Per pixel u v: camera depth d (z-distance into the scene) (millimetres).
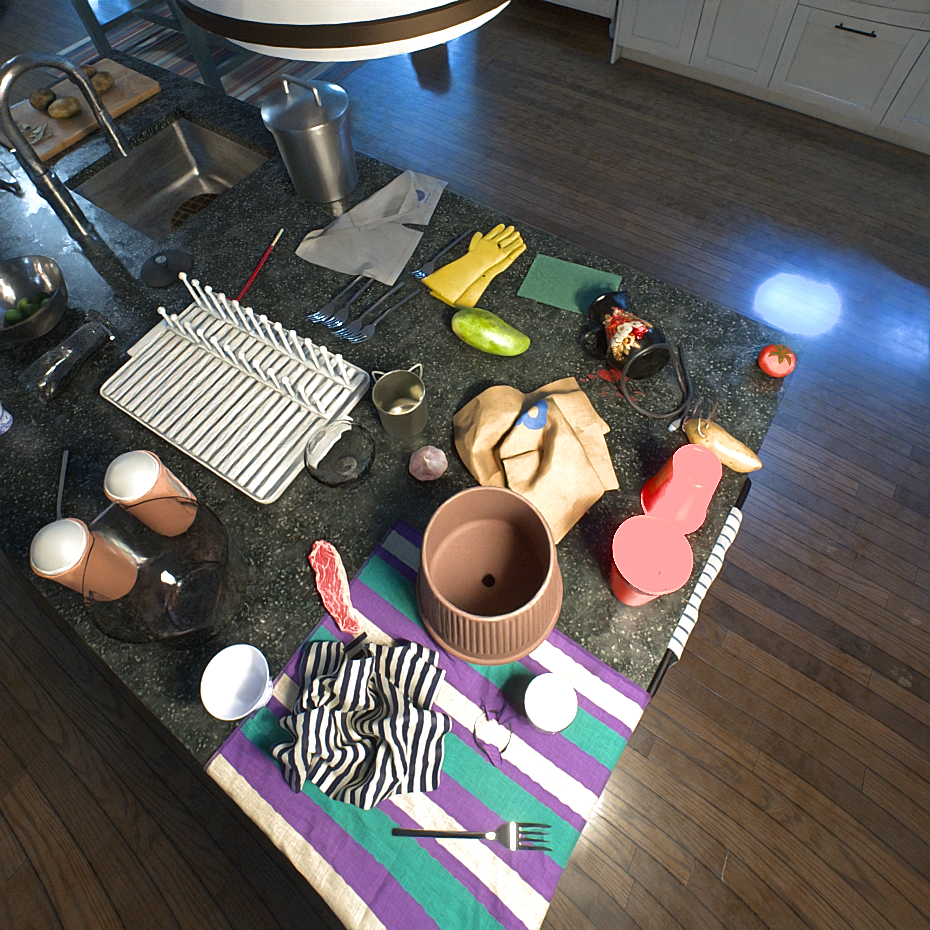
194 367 1055
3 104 1082
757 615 1648
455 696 771
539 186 2734
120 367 1103
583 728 742
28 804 1483
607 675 776
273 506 933
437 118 3074
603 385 1031
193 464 981
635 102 3071
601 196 2673
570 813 688
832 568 1708
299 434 968
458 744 739
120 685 1616
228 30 362
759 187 2657
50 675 1637
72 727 1562
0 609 1747
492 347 1046
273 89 3290
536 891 650
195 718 768
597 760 718
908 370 2077
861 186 2635
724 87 3109
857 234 2466
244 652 757
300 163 1254
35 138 1517
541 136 2946
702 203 2614
